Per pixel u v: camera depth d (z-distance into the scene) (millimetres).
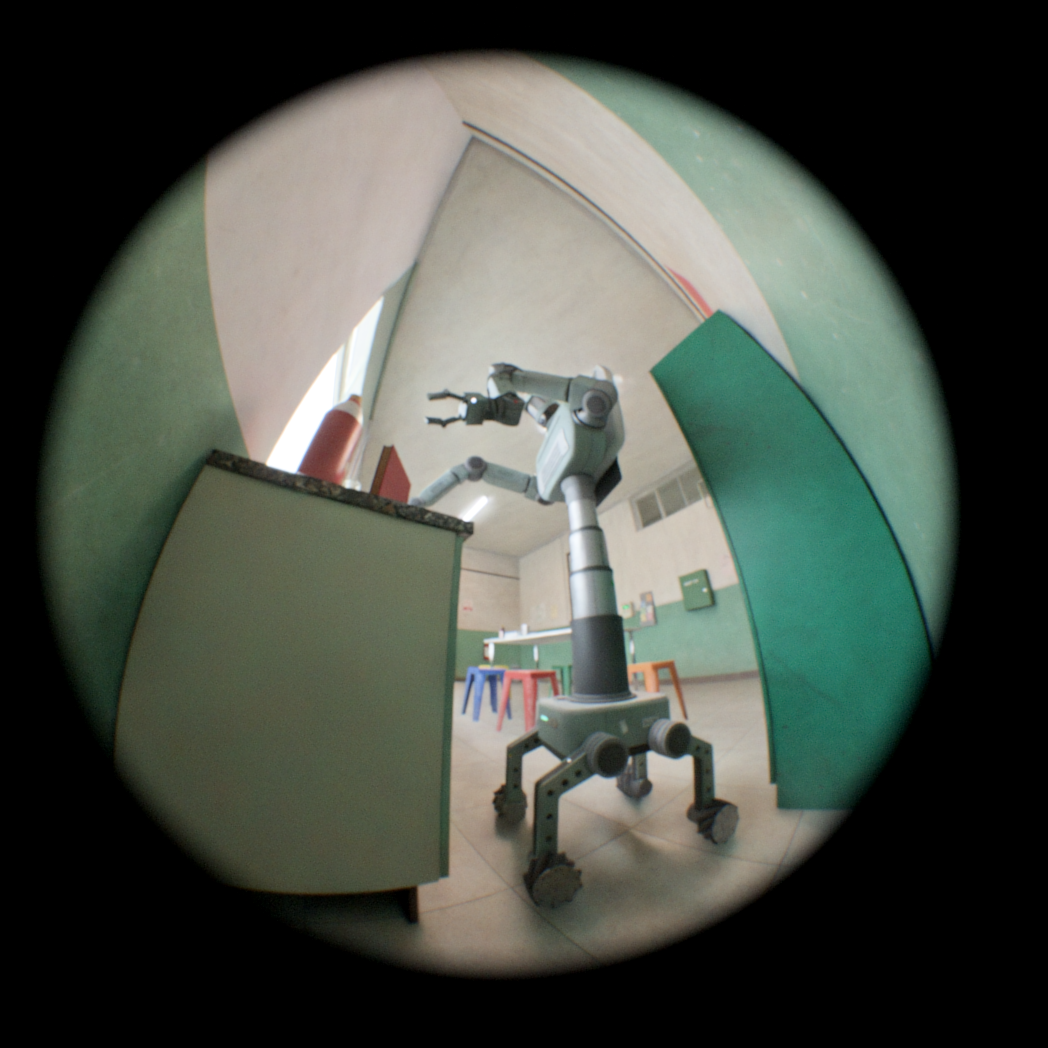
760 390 728
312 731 320
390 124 346
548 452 1078
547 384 868
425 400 3191
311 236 413
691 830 407
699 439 939
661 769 821
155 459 256
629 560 4538
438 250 1759
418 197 933
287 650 355
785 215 151
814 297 231
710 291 832
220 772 219
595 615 716
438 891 297
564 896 266
